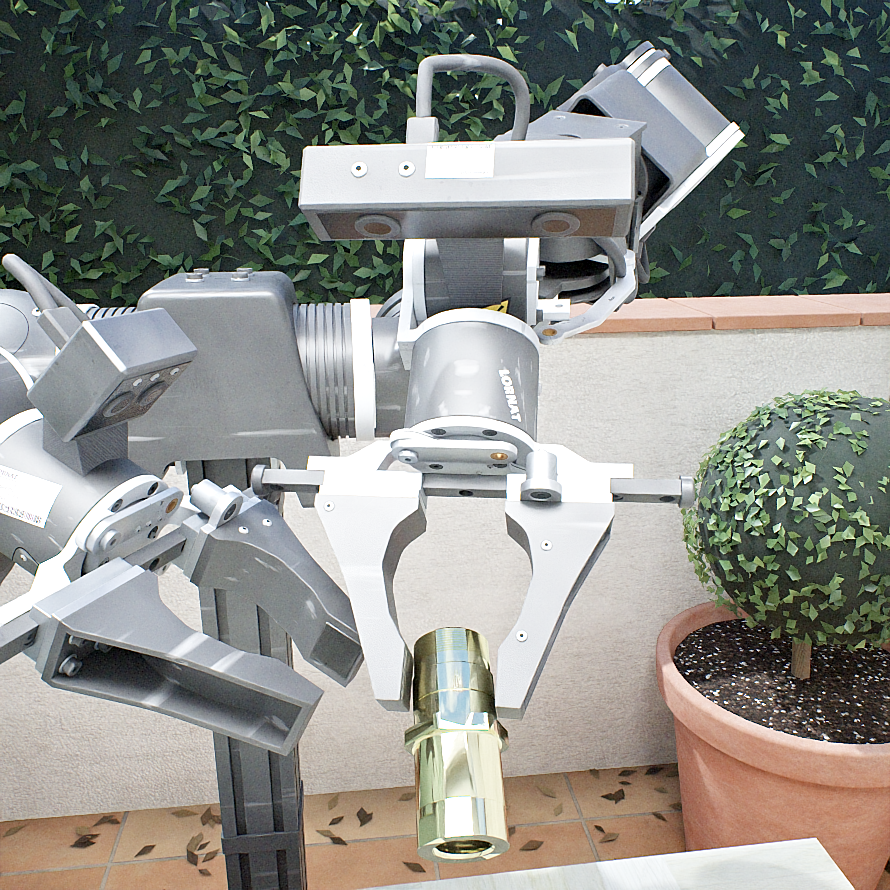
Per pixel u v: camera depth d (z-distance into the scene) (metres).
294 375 0.559
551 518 0.324
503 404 0.336
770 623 1.403
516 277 0.366
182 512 0.359
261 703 0.297
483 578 1.777
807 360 1.721
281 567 0.343
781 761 1.323
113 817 1.820
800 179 2.441
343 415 0.582
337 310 0.589
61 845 1.744
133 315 0.302
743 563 1.314
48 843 1.750
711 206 2.456
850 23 2.355
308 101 2.290
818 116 2.389
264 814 0.688
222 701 0.296
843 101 2.401
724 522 1.349
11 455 0.312
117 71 2.170
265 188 2.276
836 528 1.244
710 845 1.534
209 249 2.298
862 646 1.309
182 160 2.192
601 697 1.901
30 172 2.179
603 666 1.877
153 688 0.289
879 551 1.235
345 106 2.302
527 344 0.356
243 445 0.569
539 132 0.417
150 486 0.326
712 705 1.398
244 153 2.188
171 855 1.716
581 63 2.385
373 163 0.317
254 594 0.351
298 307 0.600
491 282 0.359
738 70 2.381
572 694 1.889
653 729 1.943
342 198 0.316
